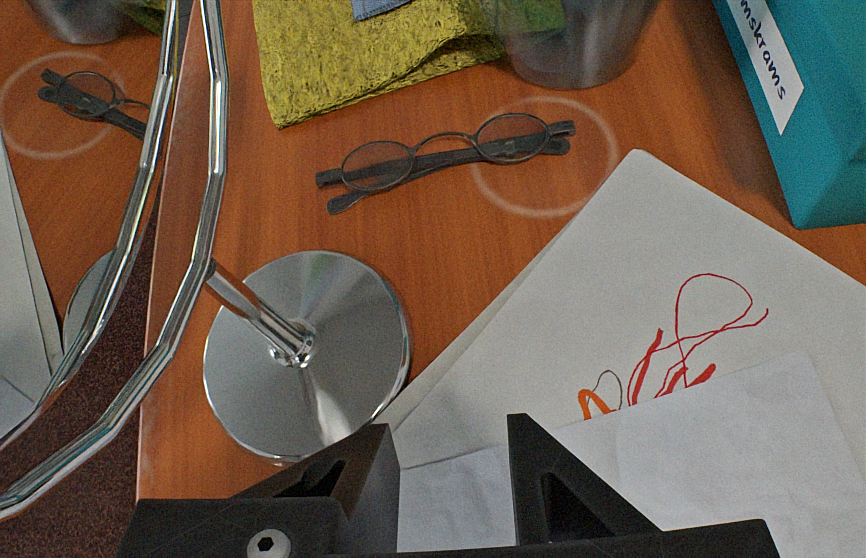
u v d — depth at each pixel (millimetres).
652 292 218
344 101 278
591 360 213
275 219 263
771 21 210
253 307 185
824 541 174
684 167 238
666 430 198
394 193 257
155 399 238
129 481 1077
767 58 219
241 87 301
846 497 177
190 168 285
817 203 200
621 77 261
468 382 217
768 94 224
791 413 191
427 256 242
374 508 103
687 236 225
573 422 205
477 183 252
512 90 268
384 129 272
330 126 279
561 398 209
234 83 303
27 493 102
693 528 69
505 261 235
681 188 233
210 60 160
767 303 208
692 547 67
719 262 218
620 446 199
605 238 230
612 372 210
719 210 227
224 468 222
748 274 214
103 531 1045
